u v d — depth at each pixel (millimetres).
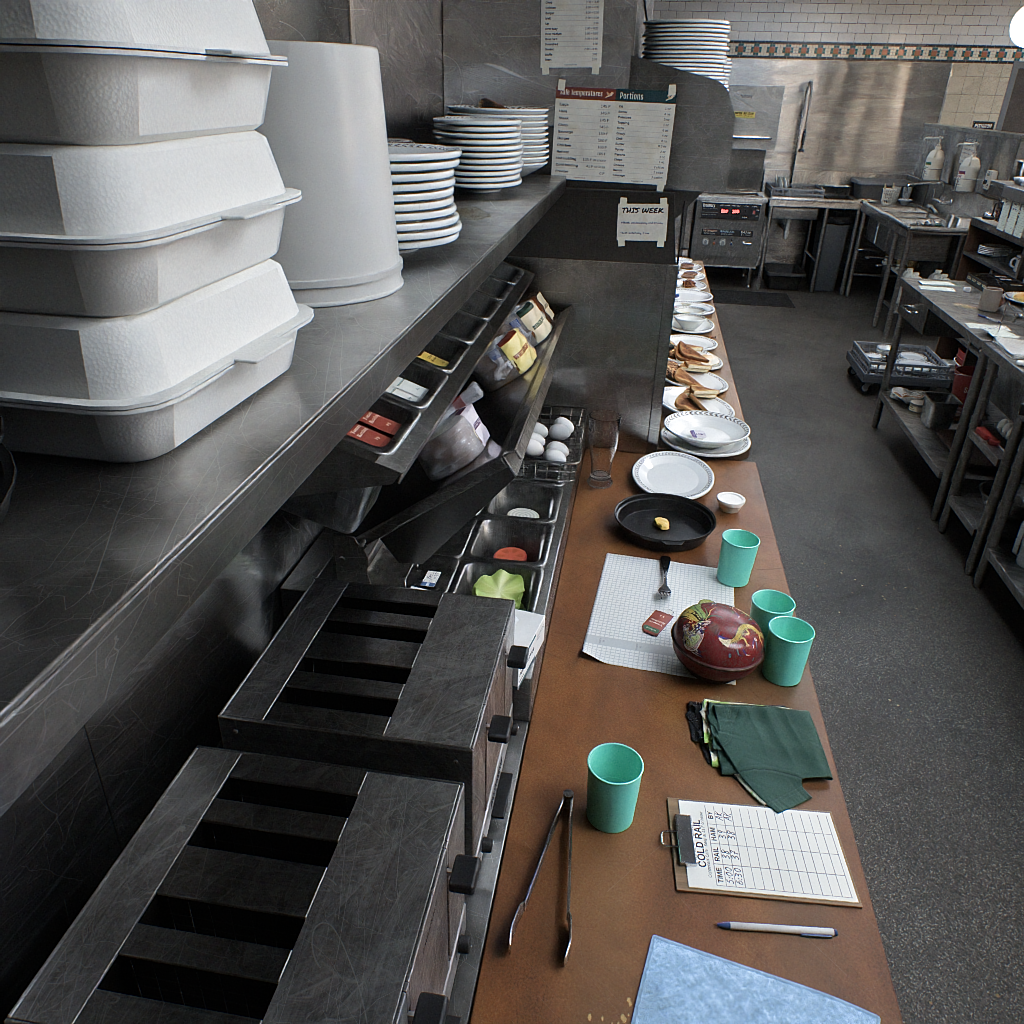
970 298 4066
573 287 2053
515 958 933
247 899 715
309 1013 629
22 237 366
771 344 6408
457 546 1586
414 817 800
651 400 2158
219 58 419
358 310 741
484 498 1259
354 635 1100
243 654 1144
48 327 399
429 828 788
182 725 994
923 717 2600
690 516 1900
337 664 1020
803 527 3719
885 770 2392
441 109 1921
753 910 995
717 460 2206
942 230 6188
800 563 3433
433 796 824
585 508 1935
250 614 1154
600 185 1961
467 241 1080
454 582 1474
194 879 732
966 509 3480
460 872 782
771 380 5607
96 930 686
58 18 337
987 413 4374
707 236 8044
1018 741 2513
